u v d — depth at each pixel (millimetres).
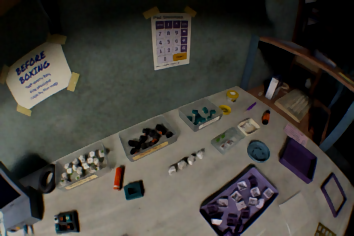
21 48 97
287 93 562
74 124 263
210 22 287
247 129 350
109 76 252
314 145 296
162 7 211
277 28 434
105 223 185
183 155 300
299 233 143
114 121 329
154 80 322
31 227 118
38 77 154
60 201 196
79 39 170
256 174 252
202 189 243
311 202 183
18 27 68
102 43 201
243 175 243
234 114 397
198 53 337
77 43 172
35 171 233
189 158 277
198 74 386
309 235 130
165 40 267
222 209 210
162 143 296
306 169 243
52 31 124
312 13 900
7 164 156
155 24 230
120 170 258
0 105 105
